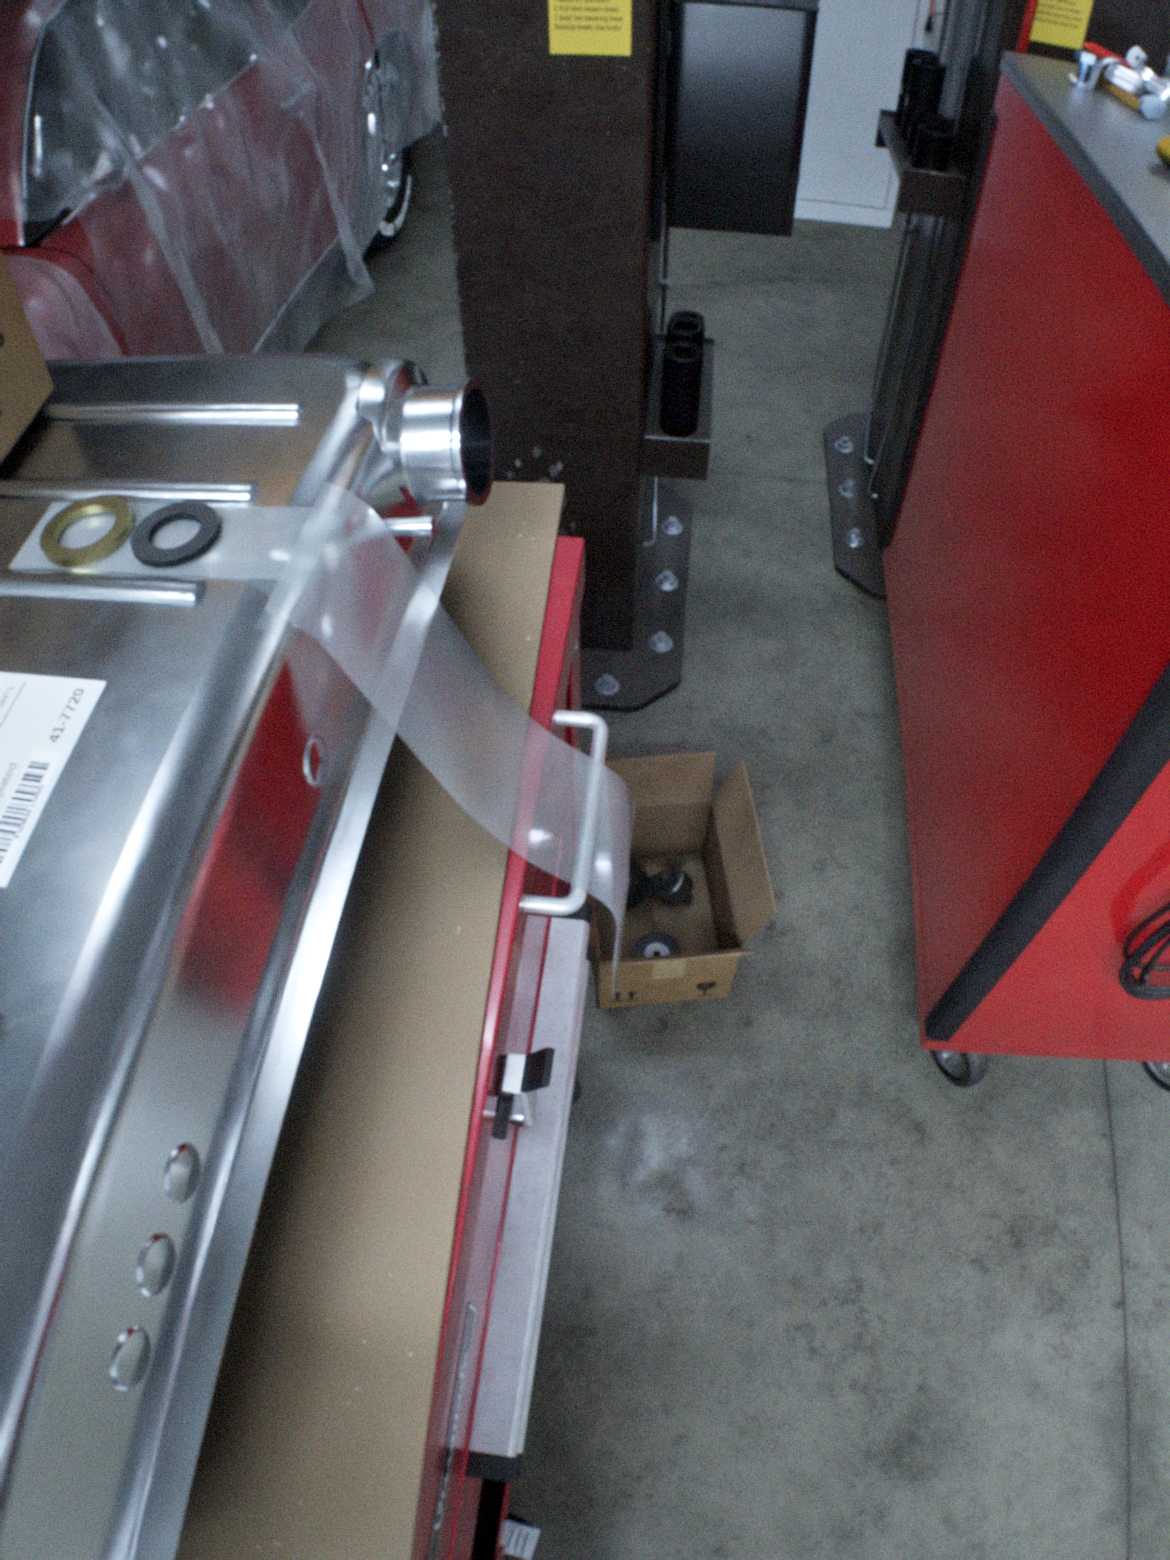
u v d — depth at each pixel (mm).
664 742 1864
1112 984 1115
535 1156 711
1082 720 896
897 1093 1465
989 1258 1310
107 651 404
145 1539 286
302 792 434
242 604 419
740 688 1938
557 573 706
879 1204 1367
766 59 1063
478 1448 591
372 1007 512
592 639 1953
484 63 1086
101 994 318
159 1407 312
